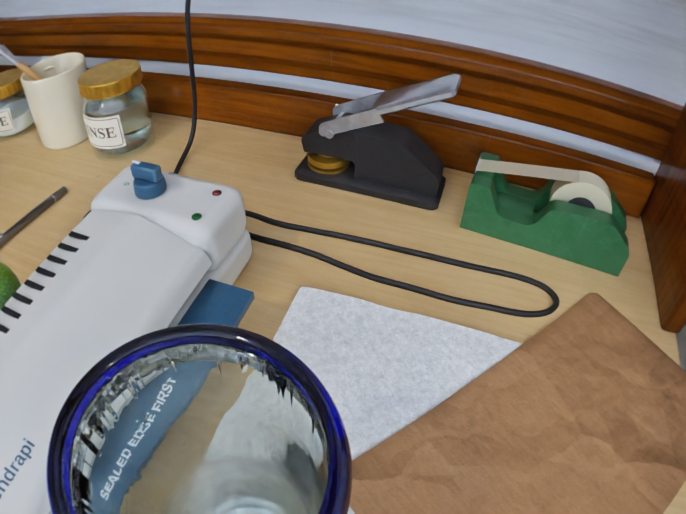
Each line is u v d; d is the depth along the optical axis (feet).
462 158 1.575
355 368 1.036
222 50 1.681
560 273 1.287
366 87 1.671
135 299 0.884
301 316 1.134
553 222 1.262
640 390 0.995
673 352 1.091
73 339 0.789
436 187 1.419
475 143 1.522
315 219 1.407
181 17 1.620
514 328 1.146
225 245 1.077
